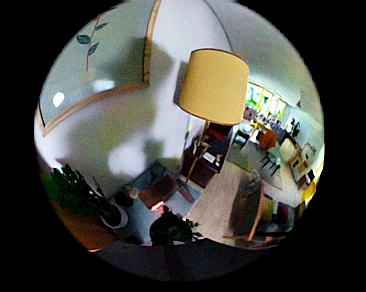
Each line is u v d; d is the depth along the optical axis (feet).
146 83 0.980
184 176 4.608
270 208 1.168
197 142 3.328
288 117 7.010
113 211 0.775
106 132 0.864
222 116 0.840
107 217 0.631
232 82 0.643
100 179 0.924
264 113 11.034
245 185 3.937
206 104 0.837
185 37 0.919
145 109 1.262
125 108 0.973
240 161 5.600
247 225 1.217
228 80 0.641
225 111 0.809
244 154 6.233
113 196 1.259
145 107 1.244
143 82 0.946
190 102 0.946
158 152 2.103
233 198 3.400
